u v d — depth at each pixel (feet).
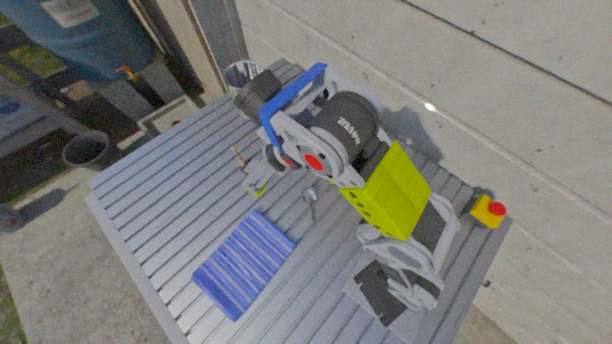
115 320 3.734
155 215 1.886
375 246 0.819
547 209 1.811
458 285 1.708
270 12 2.772
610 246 1.637
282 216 1.953
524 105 1.461
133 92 4.980
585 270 1.916
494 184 2.027
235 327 1.546
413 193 0.647
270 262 1.713
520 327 3.334
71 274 4.027
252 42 3.623
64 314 3.749
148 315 3.781
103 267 4.096
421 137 2.303
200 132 2.289
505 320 3.515
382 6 1.717
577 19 1.070
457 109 1.819
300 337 1.531
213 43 3.422
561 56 1.191
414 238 0.653
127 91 4.874
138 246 1.770
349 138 0.506
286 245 1.768
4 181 4.800
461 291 1.690
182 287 1.648
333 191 2.034
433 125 2.096
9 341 3.559
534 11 1.157
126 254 1.748
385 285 1.515
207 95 6.110
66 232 4.358
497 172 1.926
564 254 1.966
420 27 1.616
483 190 2.164
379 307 1.578
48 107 4.066
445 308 1.635
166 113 5.627
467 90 1.664
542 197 1.777
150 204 1.930
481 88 1.585
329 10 2.104
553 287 2.316
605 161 1.342
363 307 1.624
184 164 2.115
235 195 1.989
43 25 3.306
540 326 2.932
